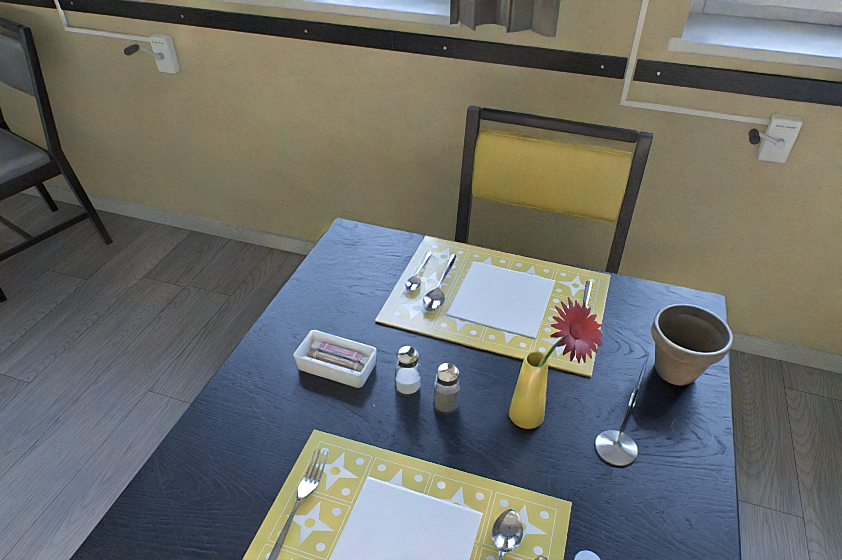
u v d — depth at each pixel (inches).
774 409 73.27
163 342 81.81
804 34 60.96
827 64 56.92
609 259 61.43
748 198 67.99
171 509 31.97
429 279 45.85
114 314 85.96
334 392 37.89
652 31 60.66
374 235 50.44
